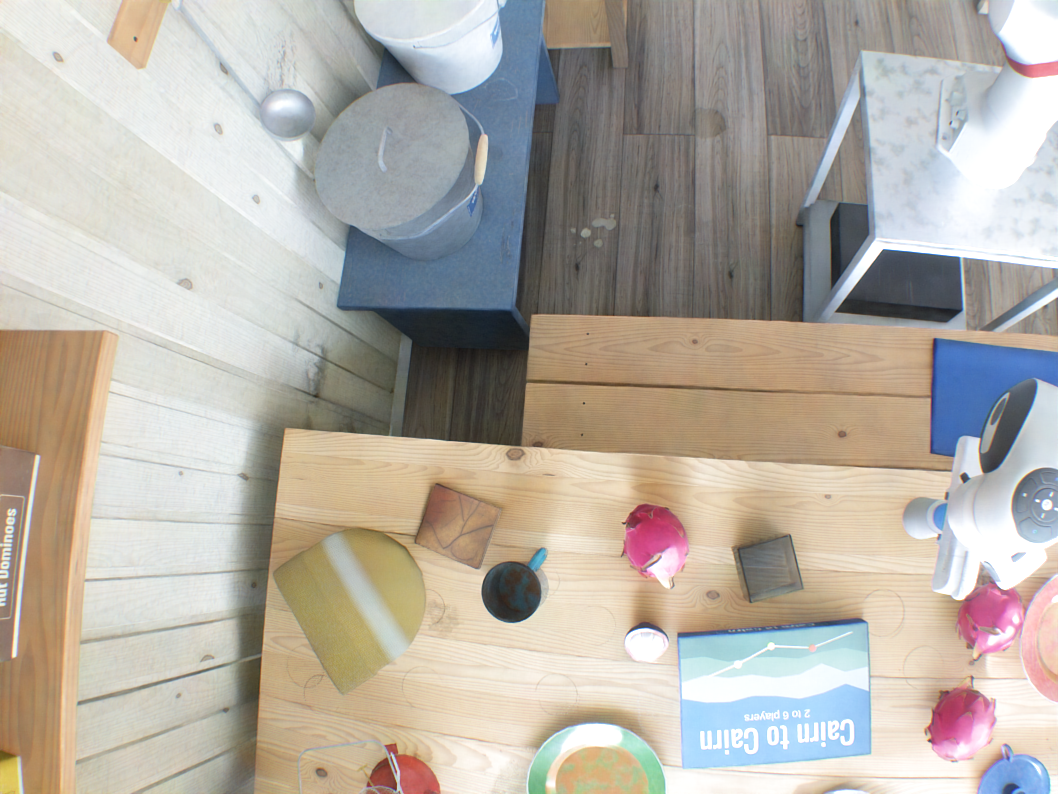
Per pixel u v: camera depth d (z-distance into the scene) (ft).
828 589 3.016
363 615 3.364
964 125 3.015
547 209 6.274
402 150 3.940
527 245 6.248
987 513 1.924
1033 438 1.846
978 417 3.857
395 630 3.337
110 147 2.599
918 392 3.986
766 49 6.131
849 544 3.032
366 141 4.009
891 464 3.949
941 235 3.204
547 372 4.501
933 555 2.934
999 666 2.763
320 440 3.670
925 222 3.233
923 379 3.992
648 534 2.965
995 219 3.153
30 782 1.677
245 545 3.853
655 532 2.960
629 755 3.022
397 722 3.311
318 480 3.631
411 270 4.761
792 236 5.765
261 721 3.456
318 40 4.207
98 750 2.639
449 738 3.245
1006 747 2.610
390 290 4.767
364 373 5.396
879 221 3.286
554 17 6.205
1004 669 2.755
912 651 2.875
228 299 3.583
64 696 1.704
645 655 3.006
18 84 2.072
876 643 2.920
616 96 6.350
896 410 3.998
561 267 6.144
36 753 1.688
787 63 6.061
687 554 2.988
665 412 4.300
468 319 5.244
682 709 2.904
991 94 2.780
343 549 3.457
